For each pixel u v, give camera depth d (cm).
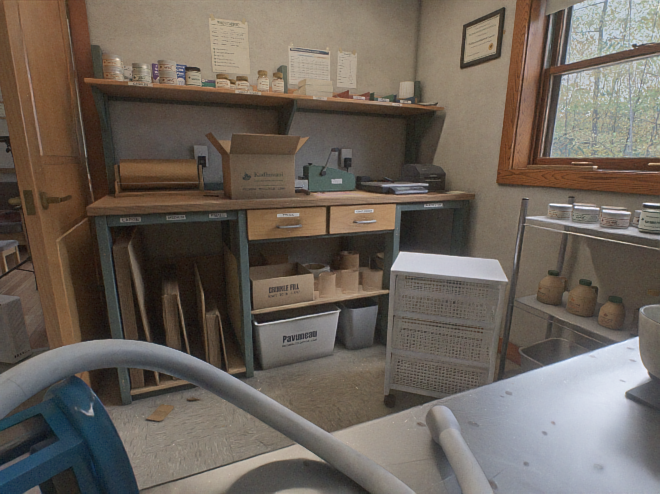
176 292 162.9
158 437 143.4
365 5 231.9
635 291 144.1
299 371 190.0
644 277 140.8
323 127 239.2
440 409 28.8
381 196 188.3
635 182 139.3
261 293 177.7
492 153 202.7
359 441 28.8
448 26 224.5
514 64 182.9
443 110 235.3
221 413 157.7
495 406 33.0
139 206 144.6
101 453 17.2
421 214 265.7
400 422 30.9
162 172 183.5
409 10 244.5
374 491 23.1
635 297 144.3
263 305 179.6
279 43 216.7
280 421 27.0
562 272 171.5
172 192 183.0
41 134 126.1
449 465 26.5
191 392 171.7
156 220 151.0
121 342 22.5
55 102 146.0
